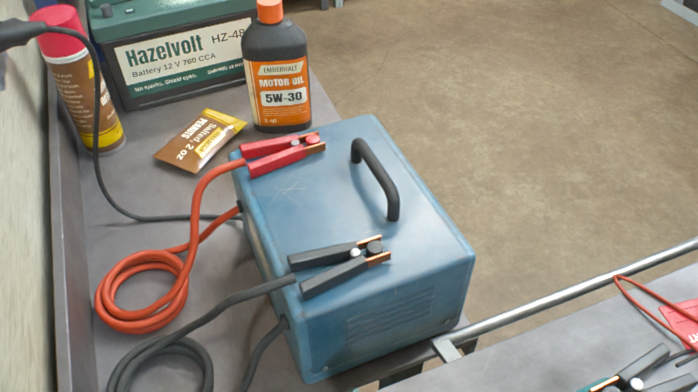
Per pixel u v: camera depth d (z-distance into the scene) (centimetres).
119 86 94.1
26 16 97.2
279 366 64.3
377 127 70.8
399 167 65.5
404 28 263.2
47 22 73.8
